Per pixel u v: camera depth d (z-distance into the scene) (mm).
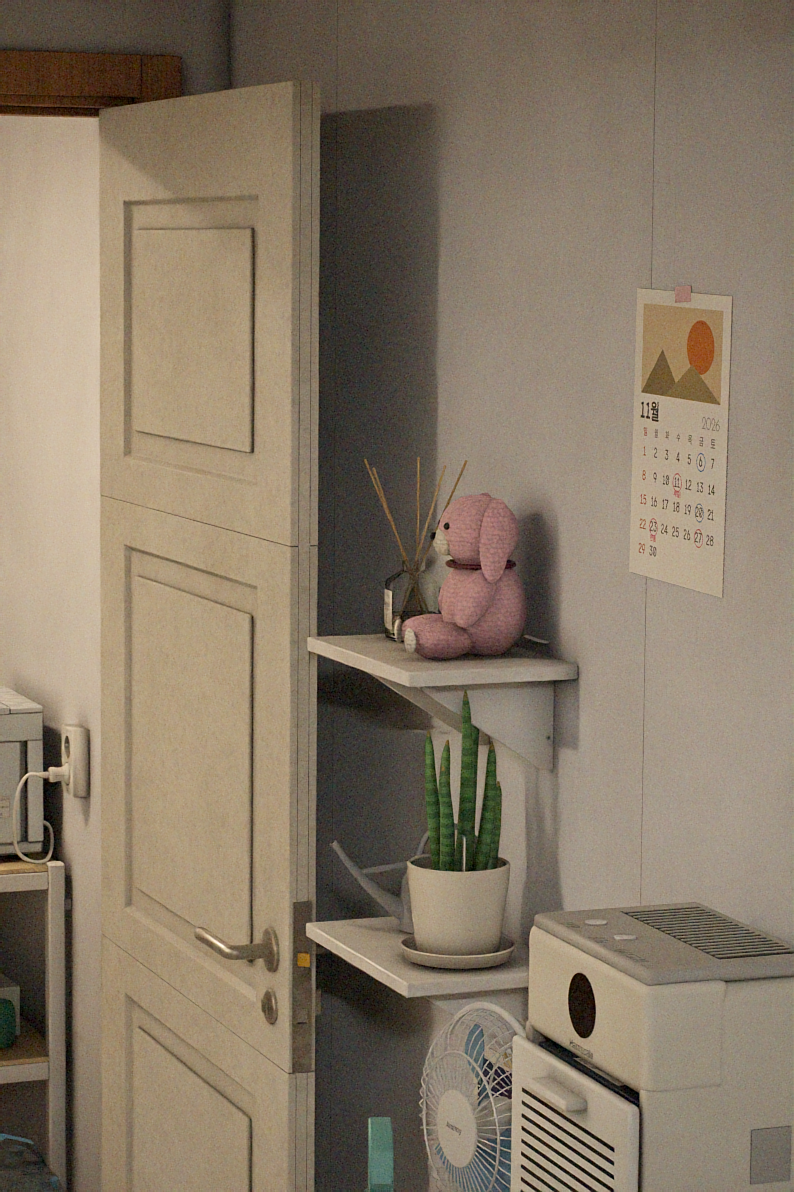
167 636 4068
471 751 3335
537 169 3375
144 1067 4237
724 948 2746
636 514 3170
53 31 4254
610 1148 2700
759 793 2941
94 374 5062
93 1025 5204
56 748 5369
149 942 4184
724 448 2983
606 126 3208
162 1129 4166
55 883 5290
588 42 3242
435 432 3679
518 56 3413
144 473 4131
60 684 5330
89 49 4276
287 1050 3660
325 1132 4129
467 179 3561
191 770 3988
